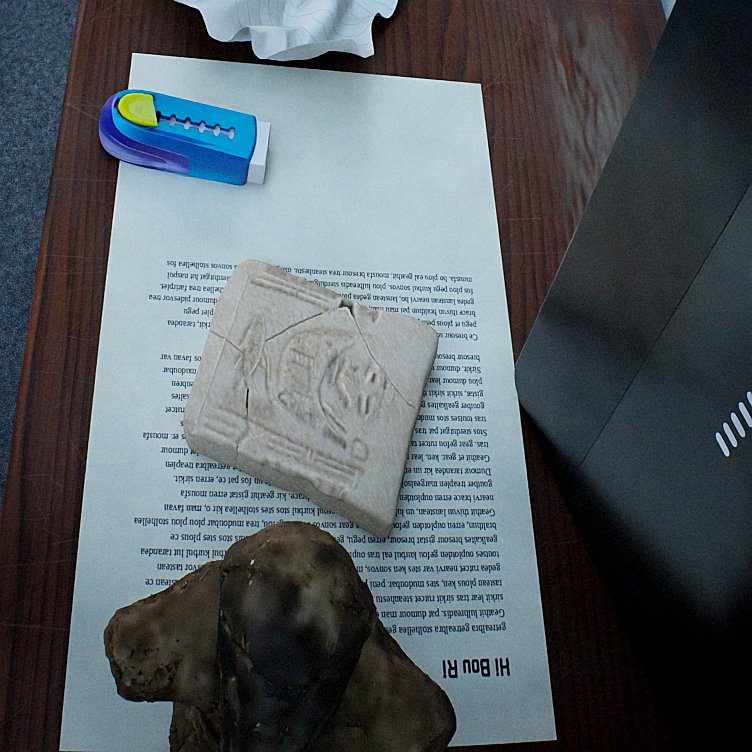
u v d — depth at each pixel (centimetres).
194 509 36.8
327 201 45.4
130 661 25.1
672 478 32.7
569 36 54.3
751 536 29.4
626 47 54.7
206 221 43.7
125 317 40.4
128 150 43.8
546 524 39.1
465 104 50.1
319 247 44.0
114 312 40.5
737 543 30.1
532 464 40.4
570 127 50.8
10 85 145.7
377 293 43.3
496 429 40.9
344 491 36.5
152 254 42.3
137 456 37.4
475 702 34.9
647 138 30.7
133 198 43.6
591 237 34.5
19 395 38.0
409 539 37.7
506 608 36.9
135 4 49.7
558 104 51.4
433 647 35.7
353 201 45.7
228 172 44.3
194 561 35.7
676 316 31.0
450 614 36.4
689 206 29.5
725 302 28.8
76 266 41.3
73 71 46.8
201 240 43.1
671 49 28.9
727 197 27.9
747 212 27.3
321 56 50.2
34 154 140.2
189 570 35.5
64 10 155.4
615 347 34.4
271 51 47.4
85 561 35.0
